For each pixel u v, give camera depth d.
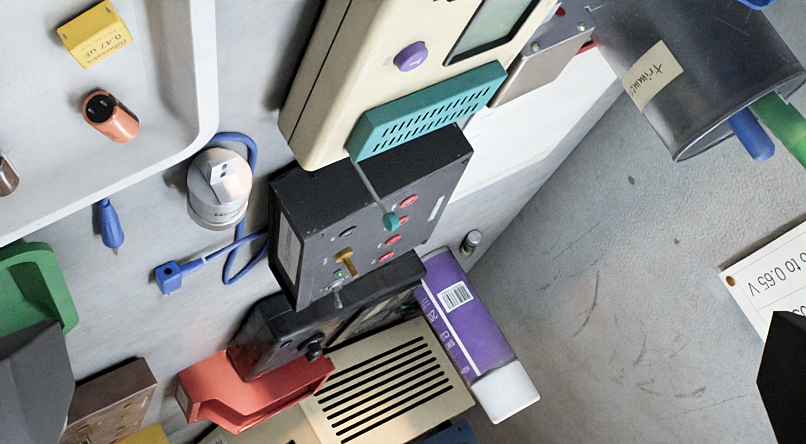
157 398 0.882
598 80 0.668
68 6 0.285
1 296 0.461
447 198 0.572
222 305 0.702
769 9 0.593
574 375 1.046
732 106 0.482
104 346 0.639
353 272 0.553
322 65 0.377
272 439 1.109
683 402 0.879
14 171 0.335
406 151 0.508
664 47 0.496
